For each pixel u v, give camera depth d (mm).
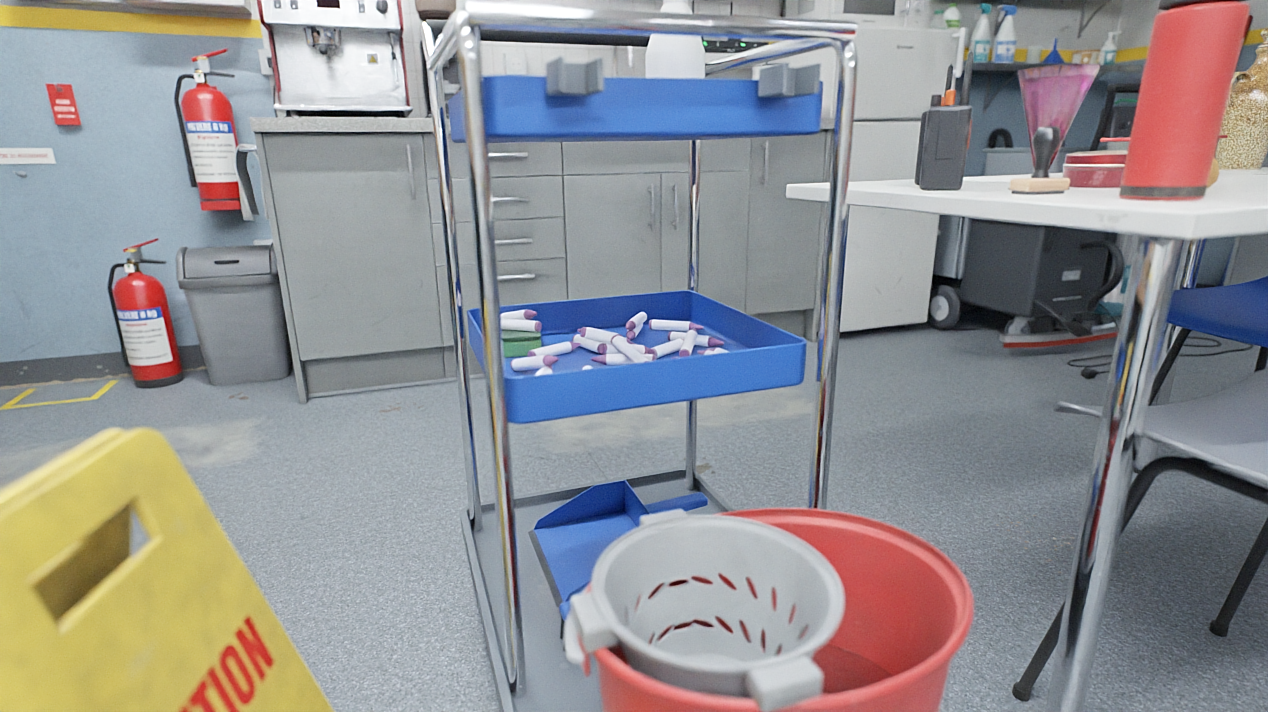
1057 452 1863
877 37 2619
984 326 3151
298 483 1755
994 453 1861
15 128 2332
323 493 1700
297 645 1178
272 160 2091
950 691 1058
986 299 2911
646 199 2516
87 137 2399
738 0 3019
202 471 1832
